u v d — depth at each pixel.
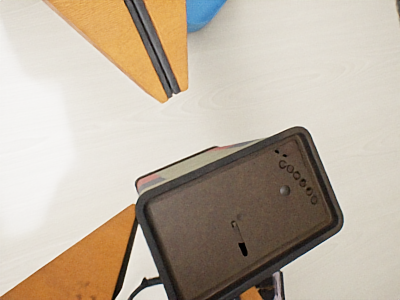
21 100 0.246
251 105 0.311
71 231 0.252
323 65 0.342
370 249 0.347
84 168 0.258
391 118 0.369
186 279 0.064
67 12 0.051
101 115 0.264
